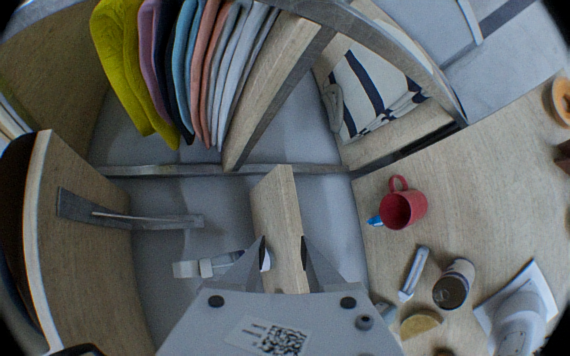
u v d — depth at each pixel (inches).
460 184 10.48
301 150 20.74
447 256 10.89
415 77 6.24
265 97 7.07
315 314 1.98
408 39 10.36
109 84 12.68
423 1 14.60
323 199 19.85
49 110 4.70
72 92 6.82
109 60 5.05
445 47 23.02
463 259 9.14
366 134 18.84
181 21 4.59
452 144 11.01
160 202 13.00
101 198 7.06
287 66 5.61
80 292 3.34
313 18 3.82
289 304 2.22
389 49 4.86
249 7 4.86
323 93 23.30
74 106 7.52
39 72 2.73
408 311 13.15
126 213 10.71
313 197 19.37
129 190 12.03
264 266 11.05
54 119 5.41
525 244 4.40
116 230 8.55
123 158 12.43
